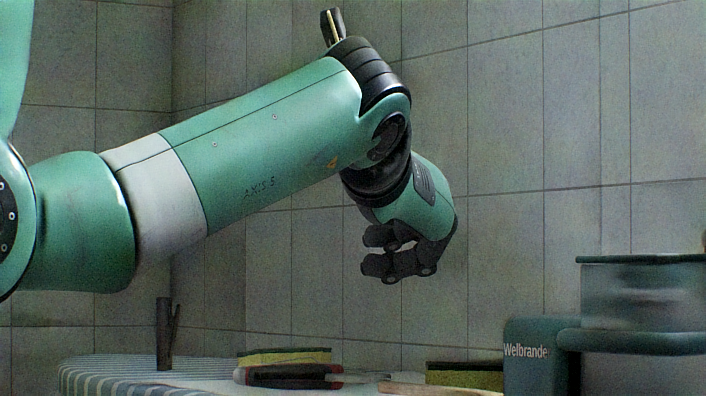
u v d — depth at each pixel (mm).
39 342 2454
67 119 2491
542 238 1698
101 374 1683
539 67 1708
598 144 1616
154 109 2576
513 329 1085
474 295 1810
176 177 1100
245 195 1141
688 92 1495
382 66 1228
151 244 1088
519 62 1740
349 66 1220
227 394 1410
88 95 2512
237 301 2356
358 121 1201
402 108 1228
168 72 2592
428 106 1903
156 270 2570
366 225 2027
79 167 1060
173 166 1101
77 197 1047
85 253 1052
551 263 1683
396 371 1778
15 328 2432
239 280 2351
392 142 1239
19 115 2446
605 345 947
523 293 1726
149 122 2570
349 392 1443
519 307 1732
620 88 1586
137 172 1085
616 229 1588
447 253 1861
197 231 1121
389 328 1973
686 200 1495
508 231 1753
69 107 2493
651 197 1541
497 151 1775
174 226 1100
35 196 1028
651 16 1544
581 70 1643
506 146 1760
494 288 1775
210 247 2444
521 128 1735
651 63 1544
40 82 2466
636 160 1562
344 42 1233
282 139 1157
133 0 2560
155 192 1087
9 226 1001
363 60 1224
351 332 2056
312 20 2165
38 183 1034
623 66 1582
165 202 1091
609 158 1600
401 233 1482
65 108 2489
